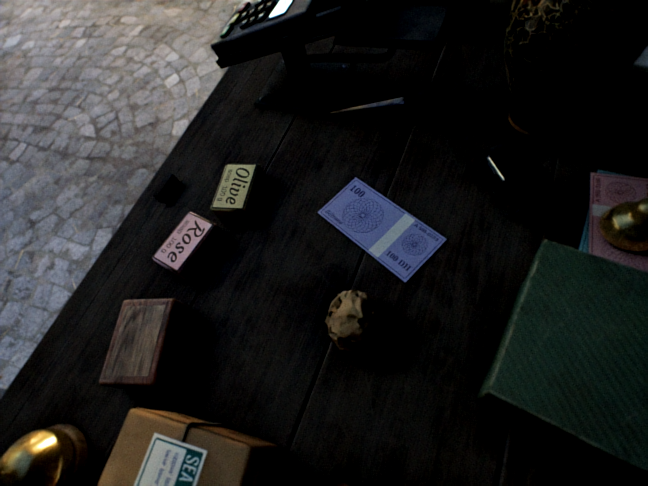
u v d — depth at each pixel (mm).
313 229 448
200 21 2390
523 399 245
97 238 1685
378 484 314
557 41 320
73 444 372
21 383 434
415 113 501
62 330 456
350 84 555
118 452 304
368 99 532
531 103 395
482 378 335
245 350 395
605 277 269
